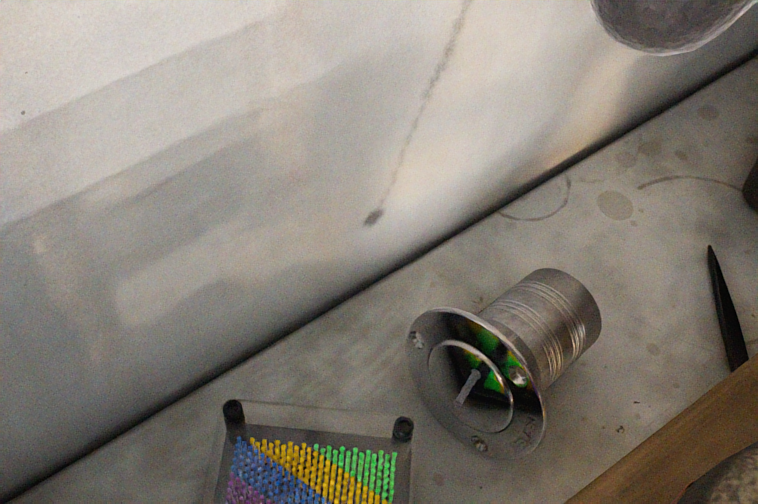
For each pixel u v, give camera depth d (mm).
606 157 583
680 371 498
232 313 459
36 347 377
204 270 414
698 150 590
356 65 373
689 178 576
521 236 545
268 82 346
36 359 383
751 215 561
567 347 451
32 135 293
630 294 525
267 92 350
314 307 512
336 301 524
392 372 490
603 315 516
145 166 337
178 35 300
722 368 500
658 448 226
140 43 293
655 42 83
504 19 417
